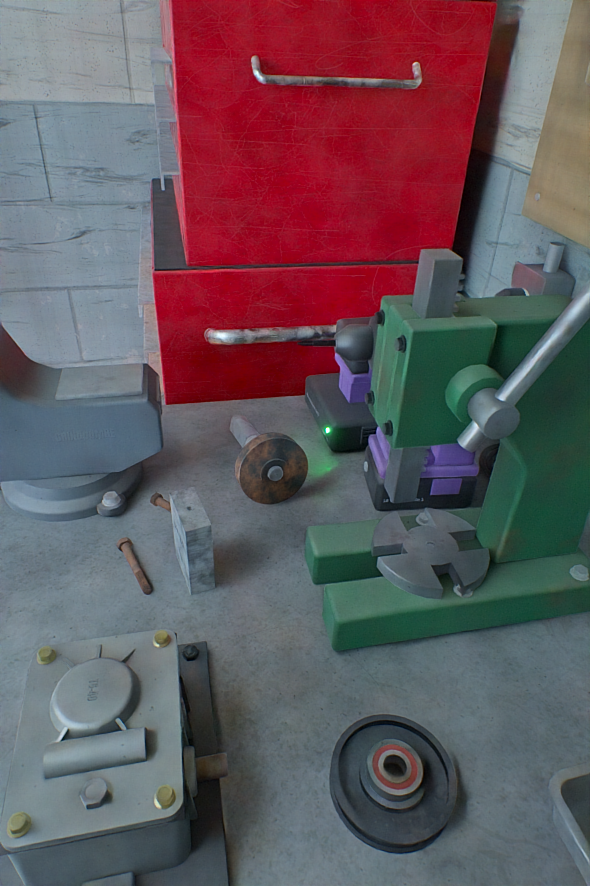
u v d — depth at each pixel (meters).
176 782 0.364
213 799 0.422
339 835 0.415
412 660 0.534
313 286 0.905
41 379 0.660
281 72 0.743
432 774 0.442
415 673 0.523
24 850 0.336
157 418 0.656
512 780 0.450
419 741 0.463
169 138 1.052
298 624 0.562
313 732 0.475
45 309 1.506
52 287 1.479
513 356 0.437
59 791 0.357
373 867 0.400
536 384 0.456
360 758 0.450
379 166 0.831
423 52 0.762
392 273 0.920
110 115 1.298
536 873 0.401
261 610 0.574
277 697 0.499
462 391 0.412
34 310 1.501
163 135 1.078
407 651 0.542
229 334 0.855
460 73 0.785
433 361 0.415
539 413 0.474
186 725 0.445
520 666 0.533
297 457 0.687
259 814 0.424
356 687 0.510
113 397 0.643
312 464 0.771
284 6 0.705
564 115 0.700
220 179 0.799
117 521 0.668
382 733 0.467
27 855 0.340
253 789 0.438
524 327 0.424
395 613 0.523
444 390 0.432
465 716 0.492
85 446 0.657
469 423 0.428
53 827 0.341
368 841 0.411
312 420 0.859
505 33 0.833
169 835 0.361
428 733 0.461
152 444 0.673
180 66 0.718
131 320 1.567
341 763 0.447
